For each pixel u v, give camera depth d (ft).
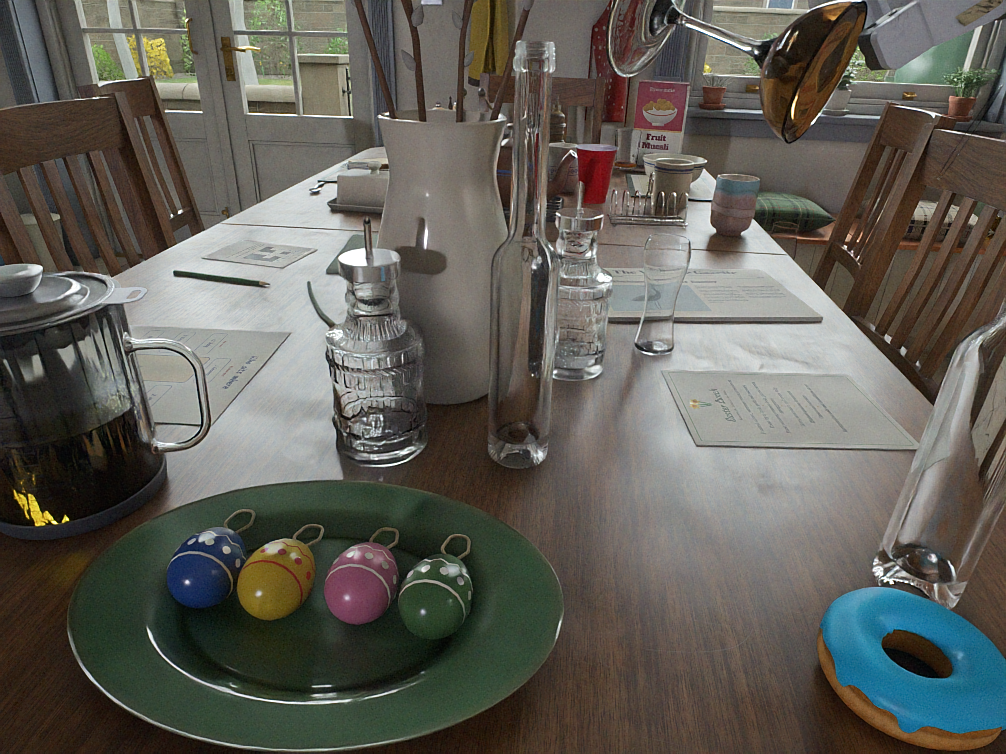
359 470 1.754
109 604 1.239
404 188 1.795
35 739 1.058
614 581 1.417
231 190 10.634
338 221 4.093
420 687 1.105
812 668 1.227
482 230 1.835
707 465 1.818
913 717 1.044
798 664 1.234
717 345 2.550
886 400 2.185
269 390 2.133
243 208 10.795
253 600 1.206
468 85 8.997
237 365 2.278
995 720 1.033
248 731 1.018
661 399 2.150
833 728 1.117
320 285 3.039
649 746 1.082
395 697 1.086
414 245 1.812
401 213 1.814
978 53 8.516
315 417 1.991
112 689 1.072
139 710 1.040
